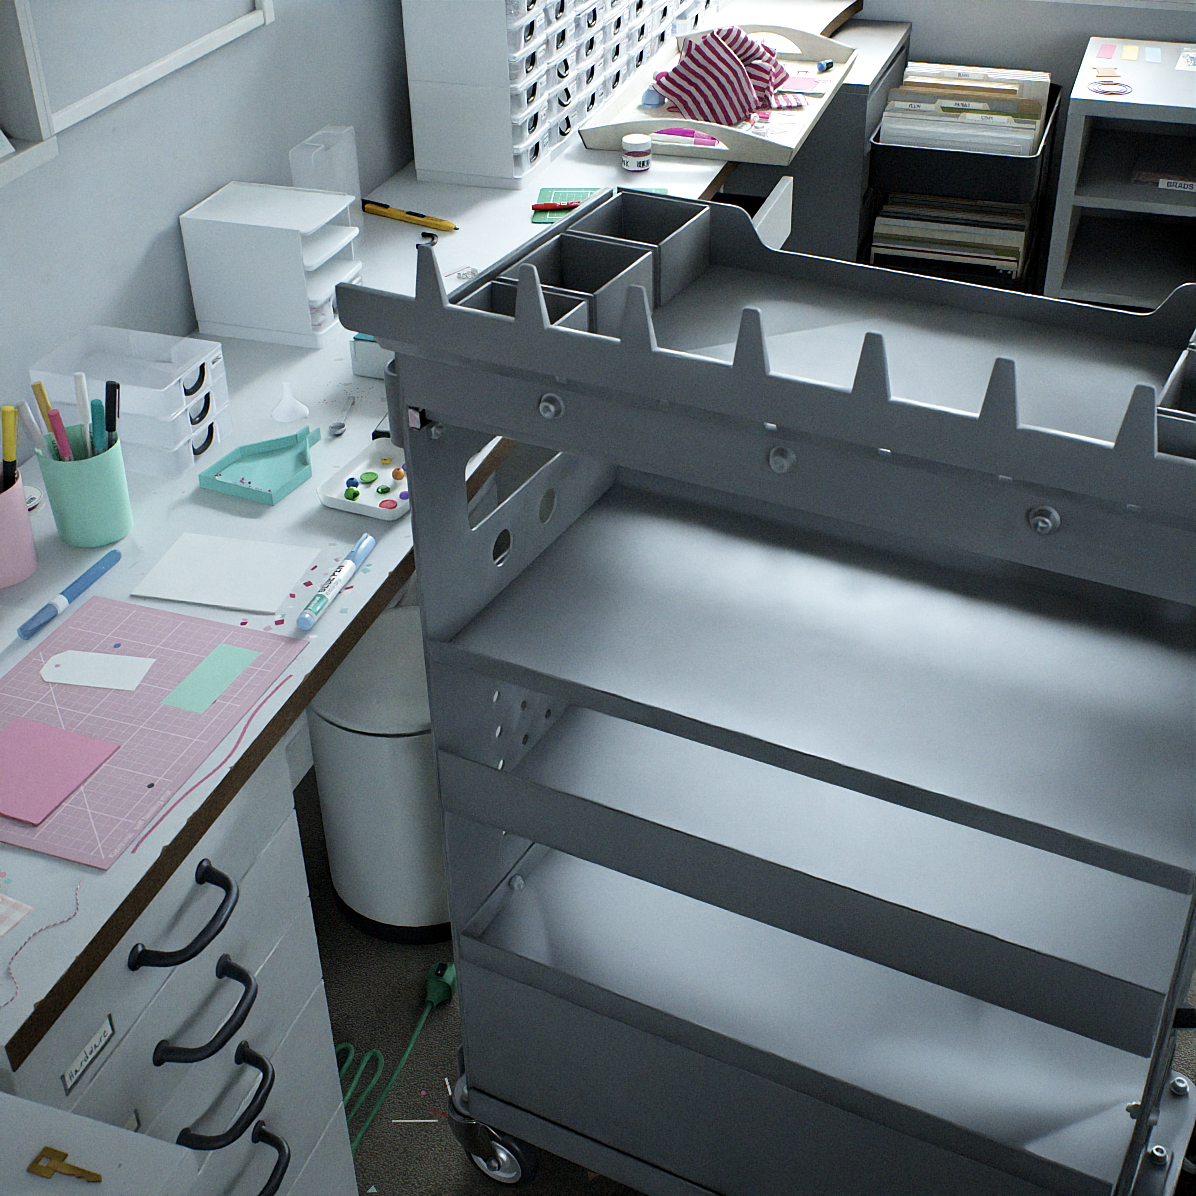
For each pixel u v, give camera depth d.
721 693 1.375
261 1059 1.394
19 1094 1.100
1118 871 1.184
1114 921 1.438
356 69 2.235
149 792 1.248
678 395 1.067
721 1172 1.600
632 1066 1.582
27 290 1.652
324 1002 1.561
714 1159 1.595
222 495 1.626
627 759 1.636
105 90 1.703
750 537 1.580
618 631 1.453
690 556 1.554
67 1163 0.947
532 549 1.547
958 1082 1.484
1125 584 1.082
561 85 2.401
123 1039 1.220
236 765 1.278
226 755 1.287
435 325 1.134
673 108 2.599
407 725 1.933
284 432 1.733
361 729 1.939
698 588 1.508
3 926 1.135
